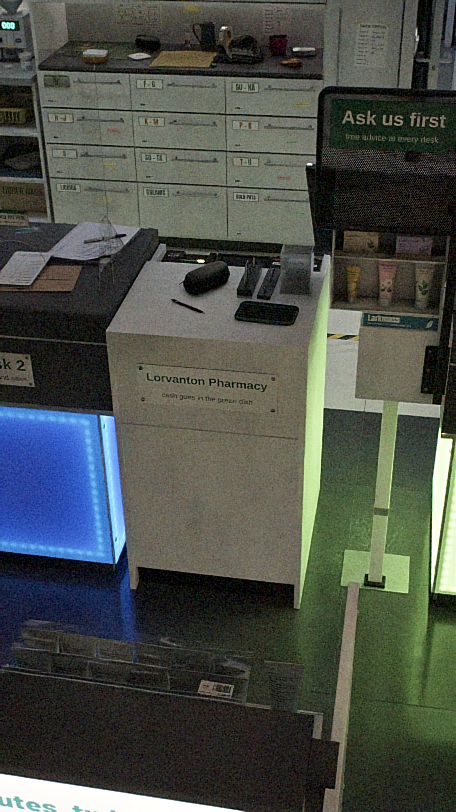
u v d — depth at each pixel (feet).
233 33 17.071
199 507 9.803
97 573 10.815
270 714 4.153
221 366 8.835
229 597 10.473
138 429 9.401
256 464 9.375
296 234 17.151
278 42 16.471
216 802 3.843
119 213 17.546
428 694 9.351
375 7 14.880
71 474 10.047
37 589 10.623
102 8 17.242
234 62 16.246
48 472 10.089
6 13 17.128
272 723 4.115
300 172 16.520
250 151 16.478
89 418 9.604
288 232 17.158
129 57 16.545
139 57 16.483
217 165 16.718
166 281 9.658
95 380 9.300
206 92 16.063
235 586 10.484
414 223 7.829
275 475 9.407
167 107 16.319
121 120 16.464
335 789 3.851
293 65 15.854
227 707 4.188
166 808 4.036
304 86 15.722
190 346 8.778
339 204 7.855
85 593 10.560
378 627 10.078
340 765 3.943
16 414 9.744
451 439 9.077
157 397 9.132
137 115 16.489
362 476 12.184
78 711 4.183
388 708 9.222
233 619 10.205
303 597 10.454
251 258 10.389
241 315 9.019
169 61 16.322
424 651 9.799
